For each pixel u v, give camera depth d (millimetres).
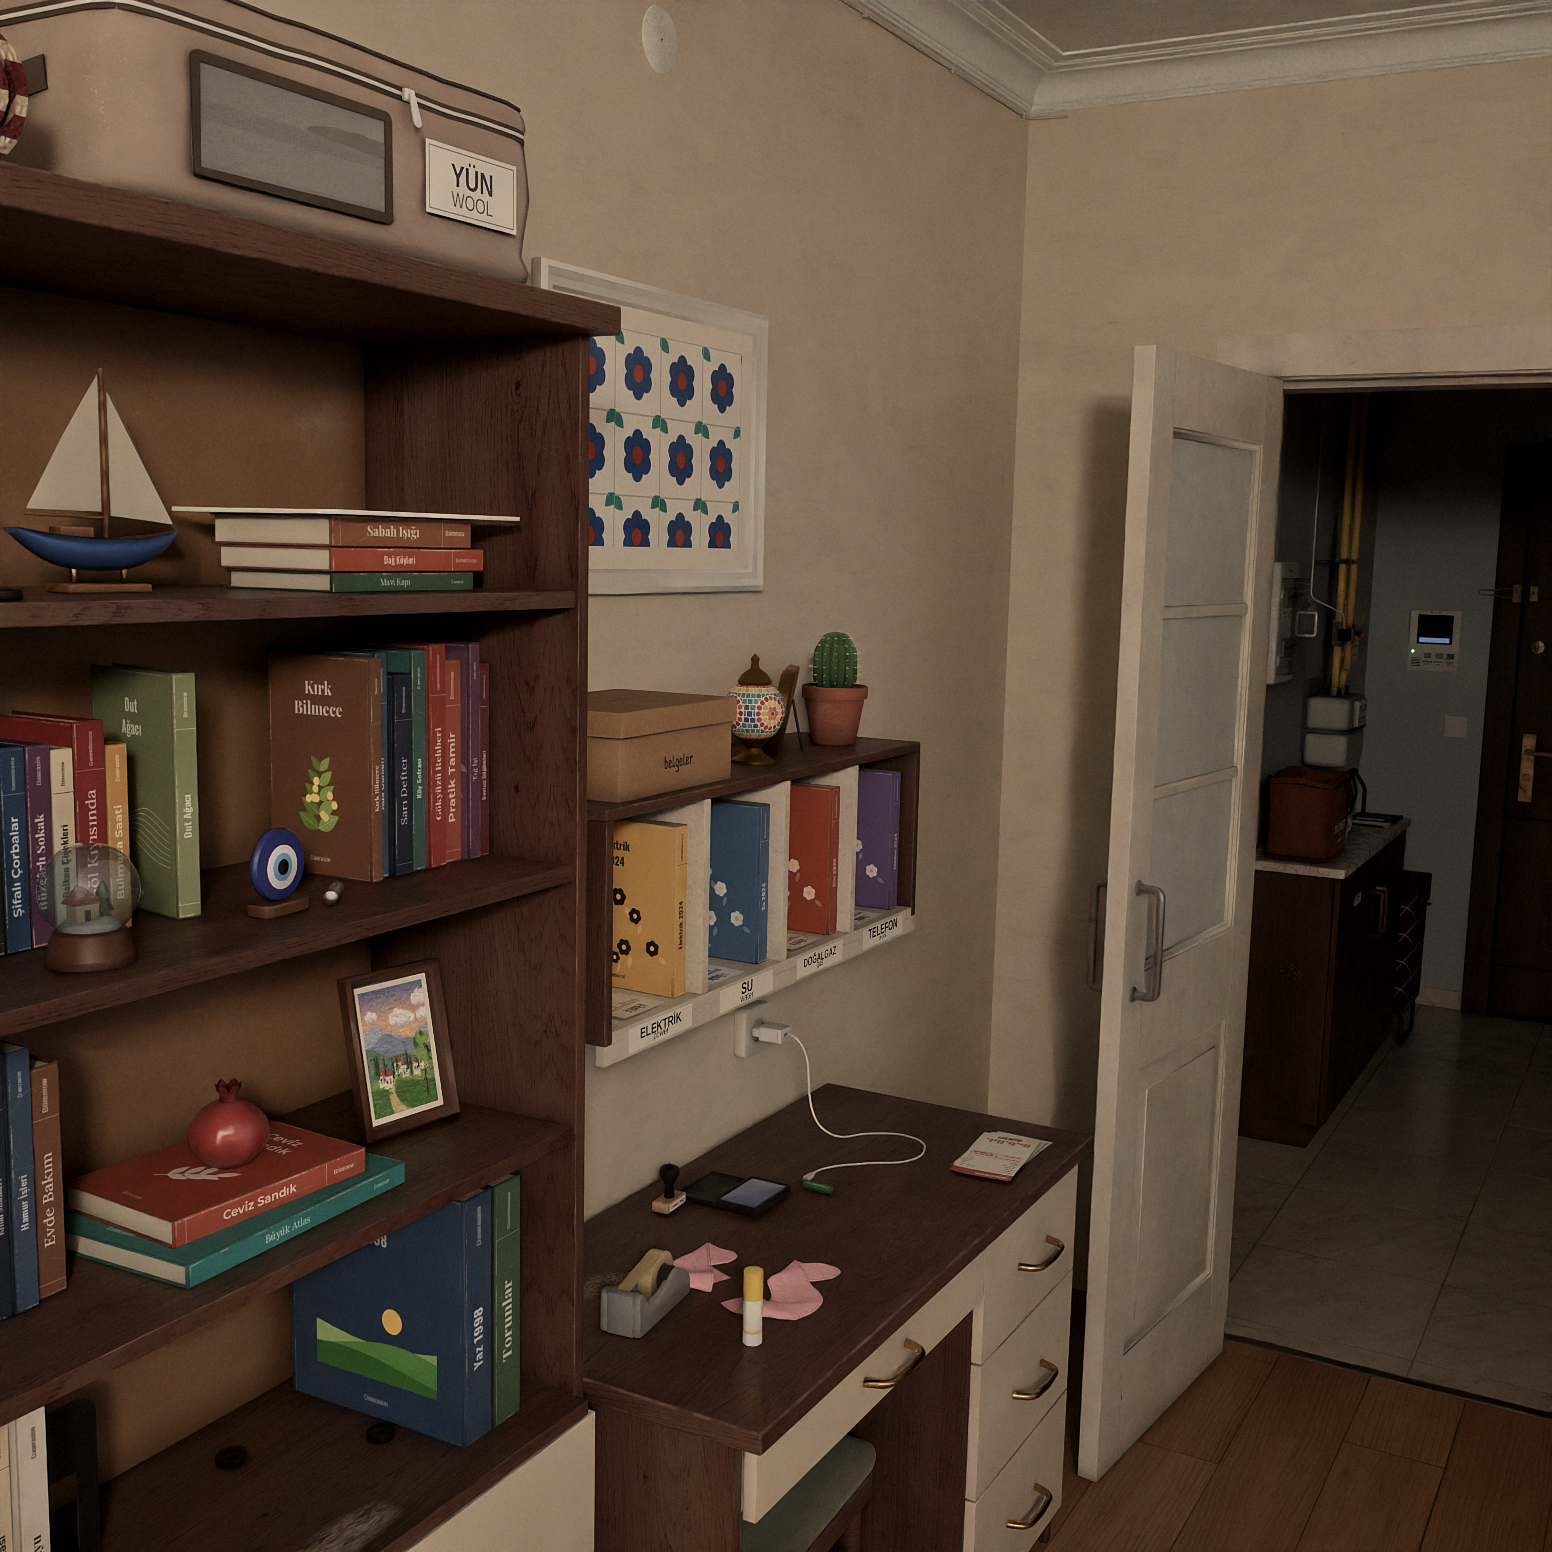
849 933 2652
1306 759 5596
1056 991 3813
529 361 1792
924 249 3223
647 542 2466
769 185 2699
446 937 1939
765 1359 2055
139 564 1461
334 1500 1698
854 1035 3256
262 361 1775
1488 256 3211
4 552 1528
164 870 1538
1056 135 3597
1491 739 6399
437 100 1556
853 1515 2408
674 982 2242
